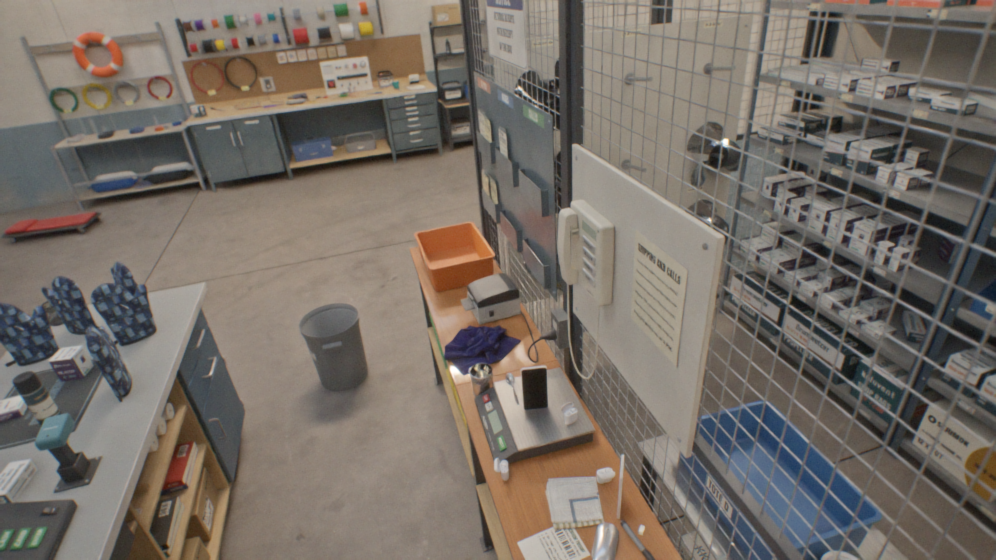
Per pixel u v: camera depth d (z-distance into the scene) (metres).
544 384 1.588
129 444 1.683
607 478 1.412
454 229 2.707
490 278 2.210
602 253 1.310
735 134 3.007
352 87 6.975
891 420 2.465
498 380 1.853
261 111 6.291
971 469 2.166
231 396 2.752
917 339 2.433
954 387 2.174
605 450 1.552
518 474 1.501
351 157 6.886
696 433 1.182
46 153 6.453
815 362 2.878
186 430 2.289
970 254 1.983
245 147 6.430
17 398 1.876
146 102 6.520
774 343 3.144
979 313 2.016
